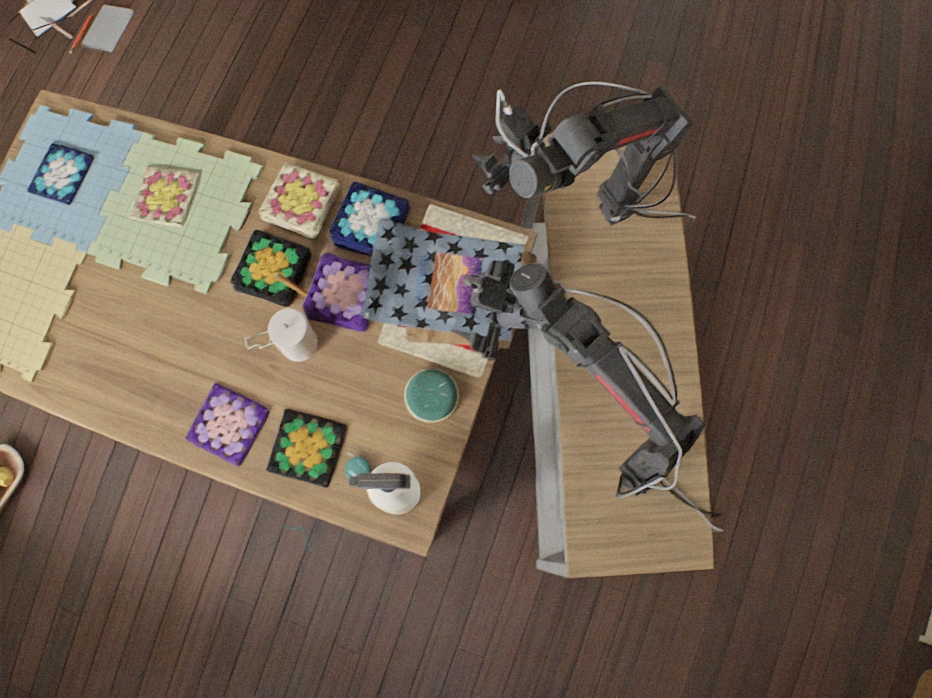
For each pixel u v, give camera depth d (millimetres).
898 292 2468
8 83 2666
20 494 2358
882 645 2236
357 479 1311
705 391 2407
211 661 2254
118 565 2312
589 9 2689
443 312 1668
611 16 2682
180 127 1772
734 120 2596
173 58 2666
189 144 1752
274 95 2626
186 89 2638
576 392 1722
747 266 2488
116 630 2272
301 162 1749
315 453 1610
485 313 1667
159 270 1690
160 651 2259
